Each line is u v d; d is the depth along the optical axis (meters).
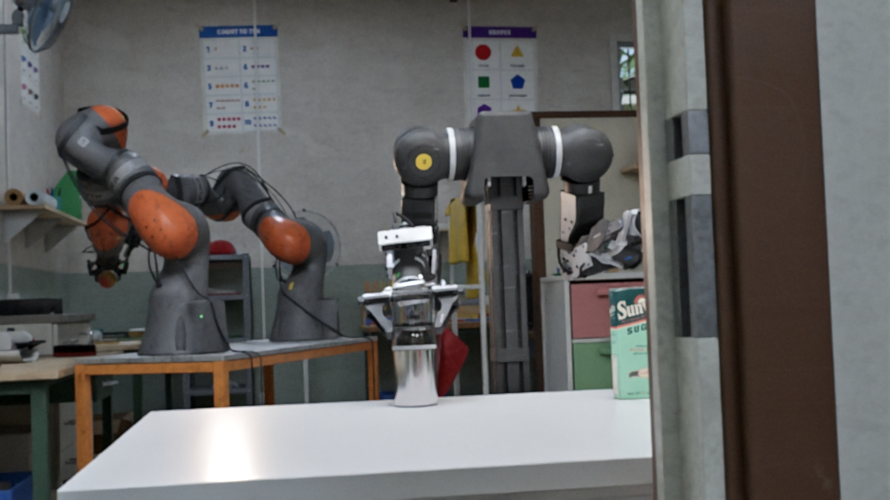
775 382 0.713
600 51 7.742
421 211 2.138
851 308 0.735
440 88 7.575
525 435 1.396
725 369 0.721
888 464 0.734
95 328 6.700
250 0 7.426
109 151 3.392
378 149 7.498
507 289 2.118
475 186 2.089
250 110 7.391
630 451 1.221
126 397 7.198
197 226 3.329
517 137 2.104
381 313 1.872
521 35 7.669
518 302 2.129
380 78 7.522
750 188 0.717
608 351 4.490
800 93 0.725
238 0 7.415
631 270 5.010
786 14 0.726
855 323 0.735
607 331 4.520
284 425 1.616
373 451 1.298
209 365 3.138
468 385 7.507
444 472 1.151
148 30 7.325
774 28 0.724
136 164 3.383
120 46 7.296
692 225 0.726
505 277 2.119
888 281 0.740
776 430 0.712
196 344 3.256
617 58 7.804
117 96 7.278
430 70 7.571
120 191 3.362
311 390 7.362
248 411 1.854
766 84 0.722
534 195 2.104
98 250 3.787
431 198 2.142
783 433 0.712
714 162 0.727
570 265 2.213
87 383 3.252
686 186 0.735
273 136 7.405
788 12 0.726
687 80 0.730
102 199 3.588
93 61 7.267
